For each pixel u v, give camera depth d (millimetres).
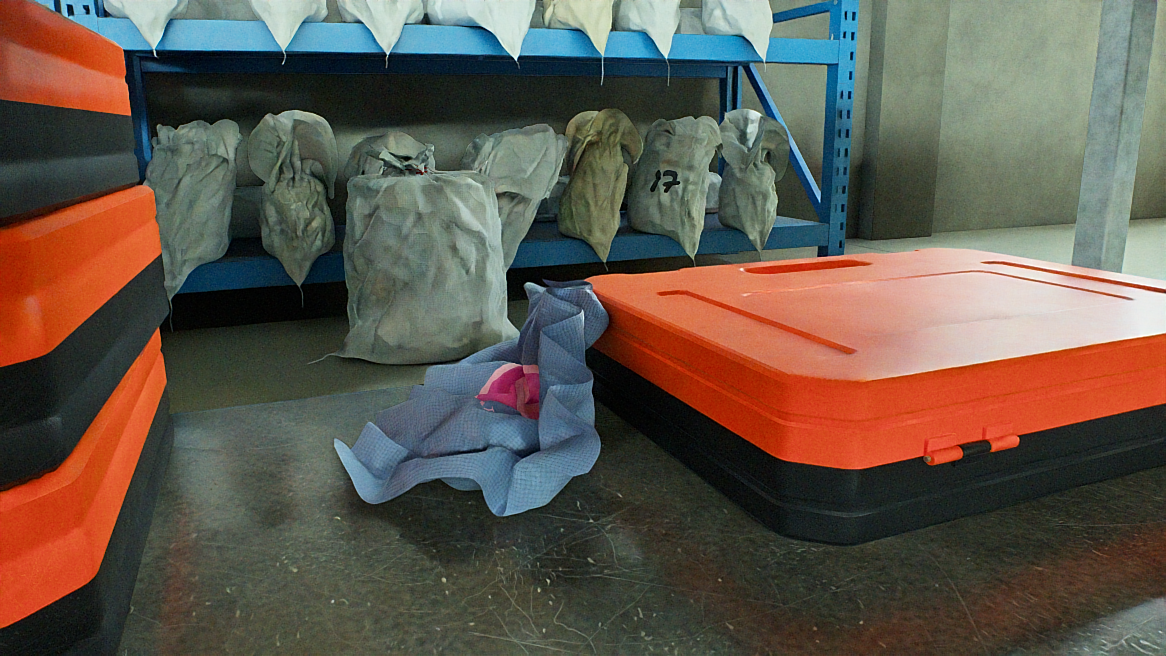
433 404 516
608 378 607
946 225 3244
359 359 1500
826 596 367
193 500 472
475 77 2441
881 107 2907
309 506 463
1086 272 673
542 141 1810
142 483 423
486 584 381
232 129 1584
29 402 278
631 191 2037
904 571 386
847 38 2076
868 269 699
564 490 481
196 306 1996
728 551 408
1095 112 898
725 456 459
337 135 2335
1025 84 3237
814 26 2825
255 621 352
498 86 2472
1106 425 465
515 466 441
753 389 425
